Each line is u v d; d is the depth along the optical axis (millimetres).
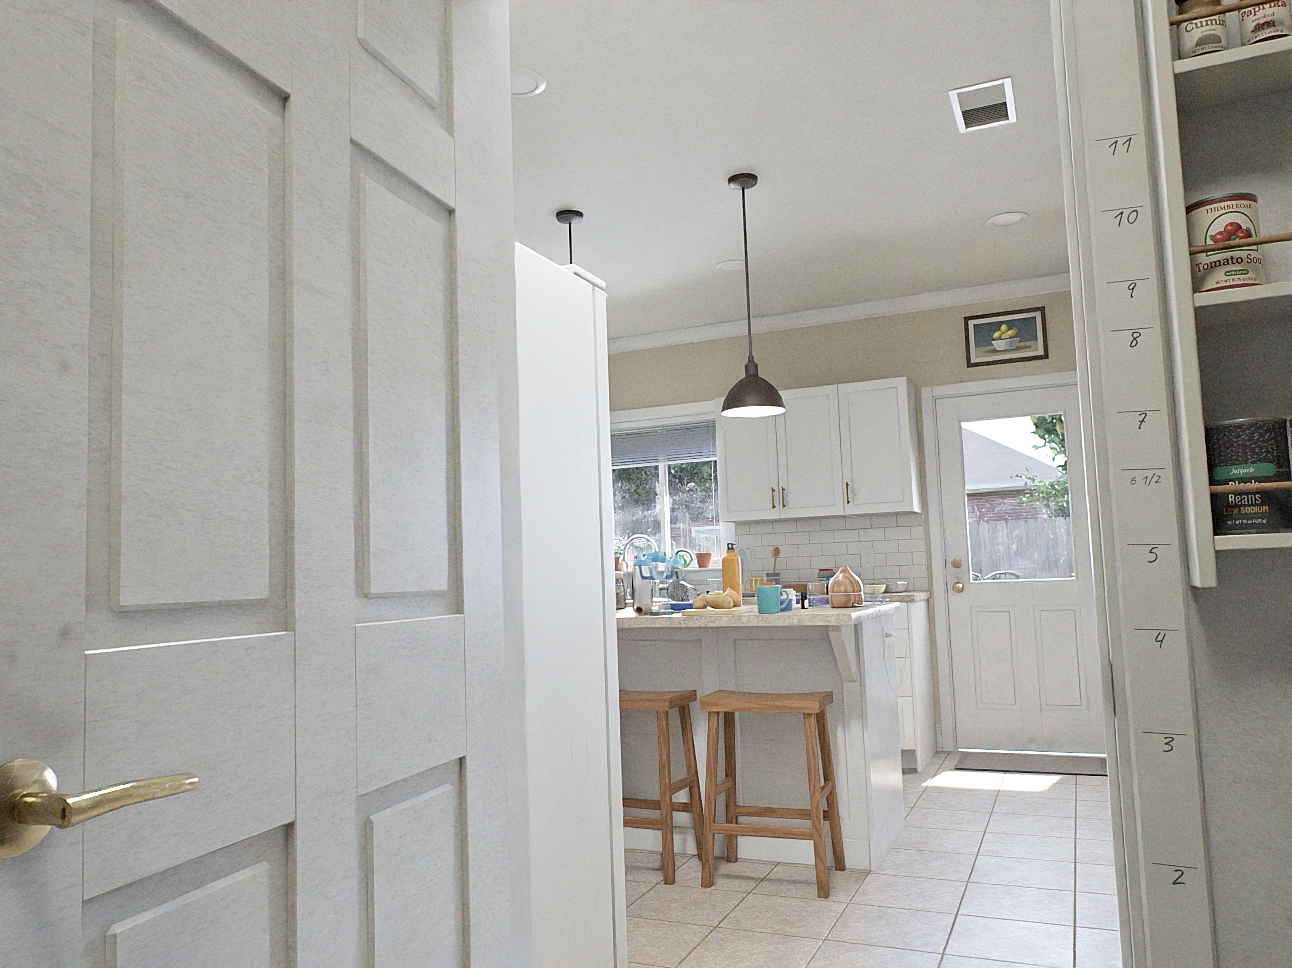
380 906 1058
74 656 713
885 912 3014
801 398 5753
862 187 4118
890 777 3782
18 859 662
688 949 2773
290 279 978
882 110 3431
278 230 974
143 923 760
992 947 2709
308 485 980
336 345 1039
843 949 2733
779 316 6108
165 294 820
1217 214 978
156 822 774
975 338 5669
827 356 6029
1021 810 4194
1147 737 1031
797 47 2997
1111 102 1084
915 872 3397
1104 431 1081
